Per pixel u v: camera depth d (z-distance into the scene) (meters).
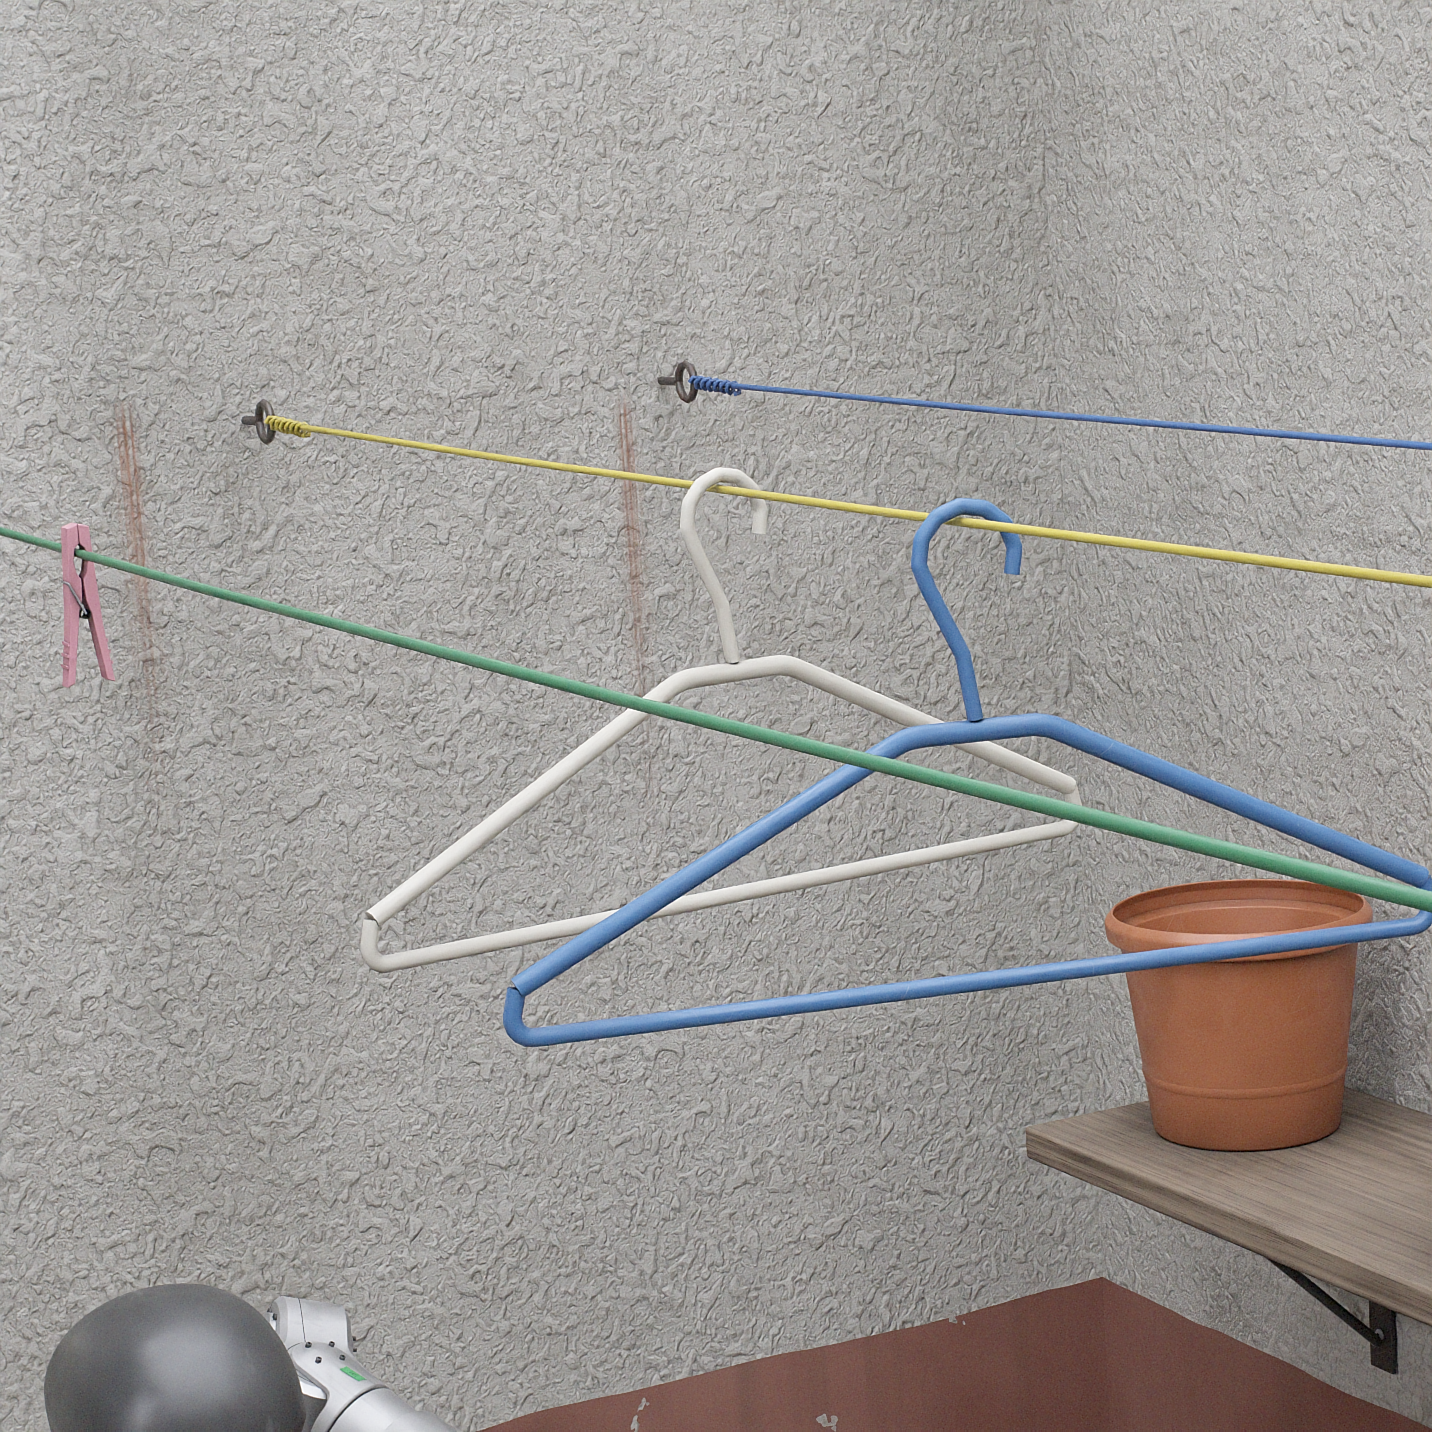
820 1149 2.418
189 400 2.144
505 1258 2.312
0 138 2.071
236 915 2.196
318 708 2.206
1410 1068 2.166
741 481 1.565
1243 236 2.213
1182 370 2.296
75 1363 1.539
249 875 2.197
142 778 2.156
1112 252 2.353
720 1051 2.371
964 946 2.455
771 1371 2.418
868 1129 2.434
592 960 2.318
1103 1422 2.558
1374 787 2.163
